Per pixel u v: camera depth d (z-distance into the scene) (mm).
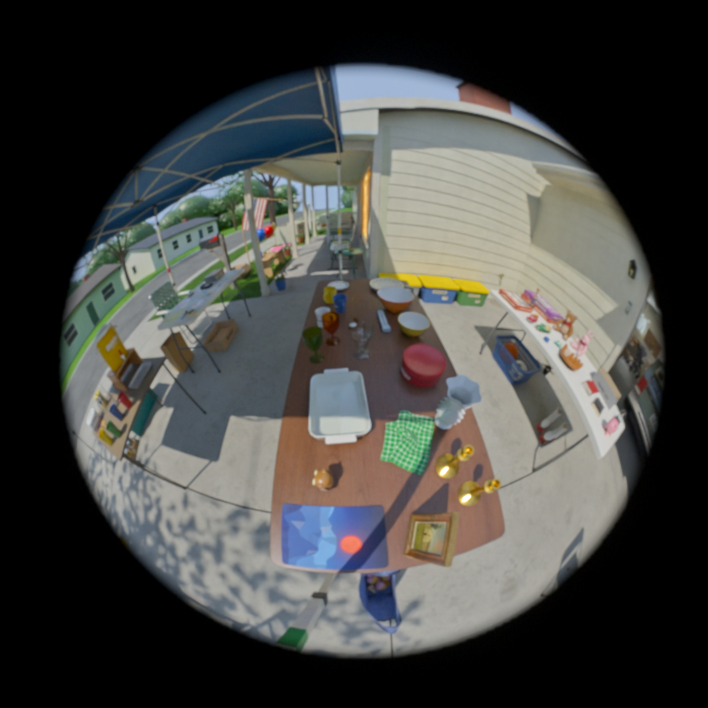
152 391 1381
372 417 713
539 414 1440
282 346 2092
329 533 416
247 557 659
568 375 845
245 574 545
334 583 620
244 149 940
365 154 2012
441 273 2879
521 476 1051
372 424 692
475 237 2377
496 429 1390
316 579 631
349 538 408
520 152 970
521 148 890
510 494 968
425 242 2510
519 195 1643
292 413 713
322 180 4852
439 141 1269
